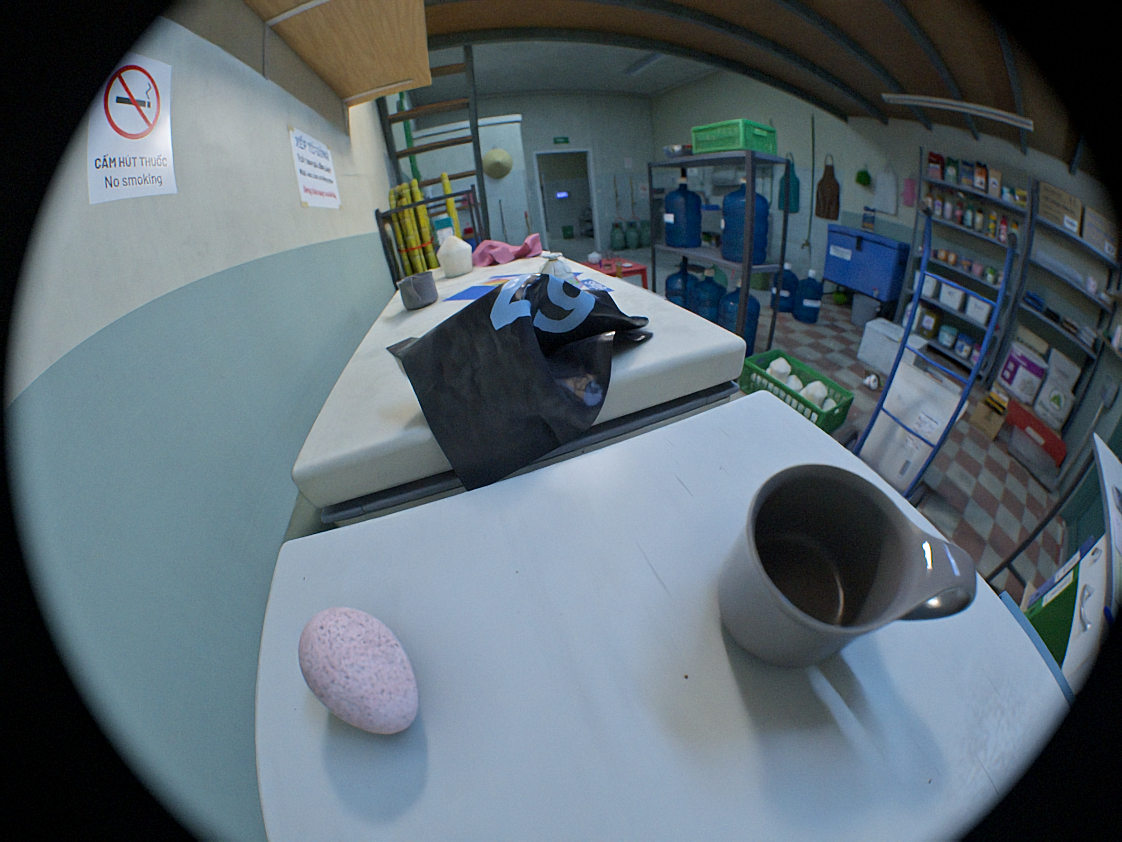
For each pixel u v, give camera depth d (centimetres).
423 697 12.3
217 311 23.7
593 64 310.7
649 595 17.0
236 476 24.0
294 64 28.6
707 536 19.6
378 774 7.9
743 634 12.1
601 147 498.2
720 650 13.5
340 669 9.1
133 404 10.5
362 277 85.8
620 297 55.7
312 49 29.3
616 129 483.9
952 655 7.4
